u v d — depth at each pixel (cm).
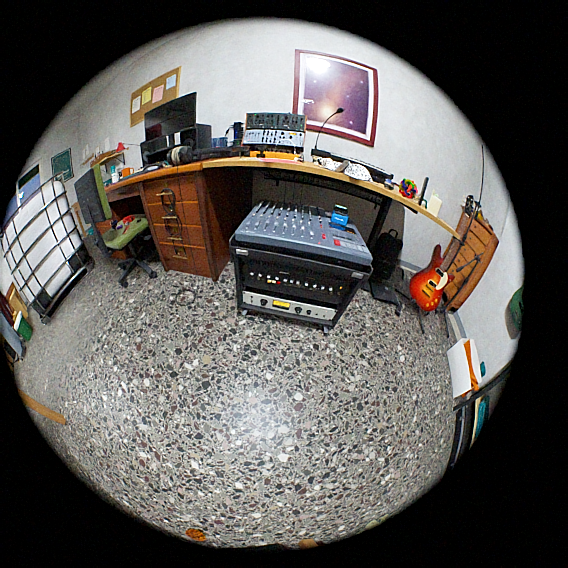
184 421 50.5
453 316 88.2
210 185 73.6
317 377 68.8
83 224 181.6
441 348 68.2
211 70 48.1
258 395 62.9
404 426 40.2
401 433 37.8
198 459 38.3
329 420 53.1
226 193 94.3
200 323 87.9
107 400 45.5
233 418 54.7
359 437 44.0
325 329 82.3
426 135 41.8
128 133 92.2
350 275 55.6
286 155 74.8
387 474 21.3
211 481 30.8
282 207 73.7
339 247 52.8
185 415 52.7
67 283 84.5
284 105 74.7
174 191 70.9
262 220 64.1
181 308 94.1
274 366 73.1
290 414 56.6
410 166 73.5
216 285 109.0
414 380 58.3
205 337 82.1
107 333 73.8
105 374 55.5
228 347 79.1
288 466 38.5
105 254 77.3
